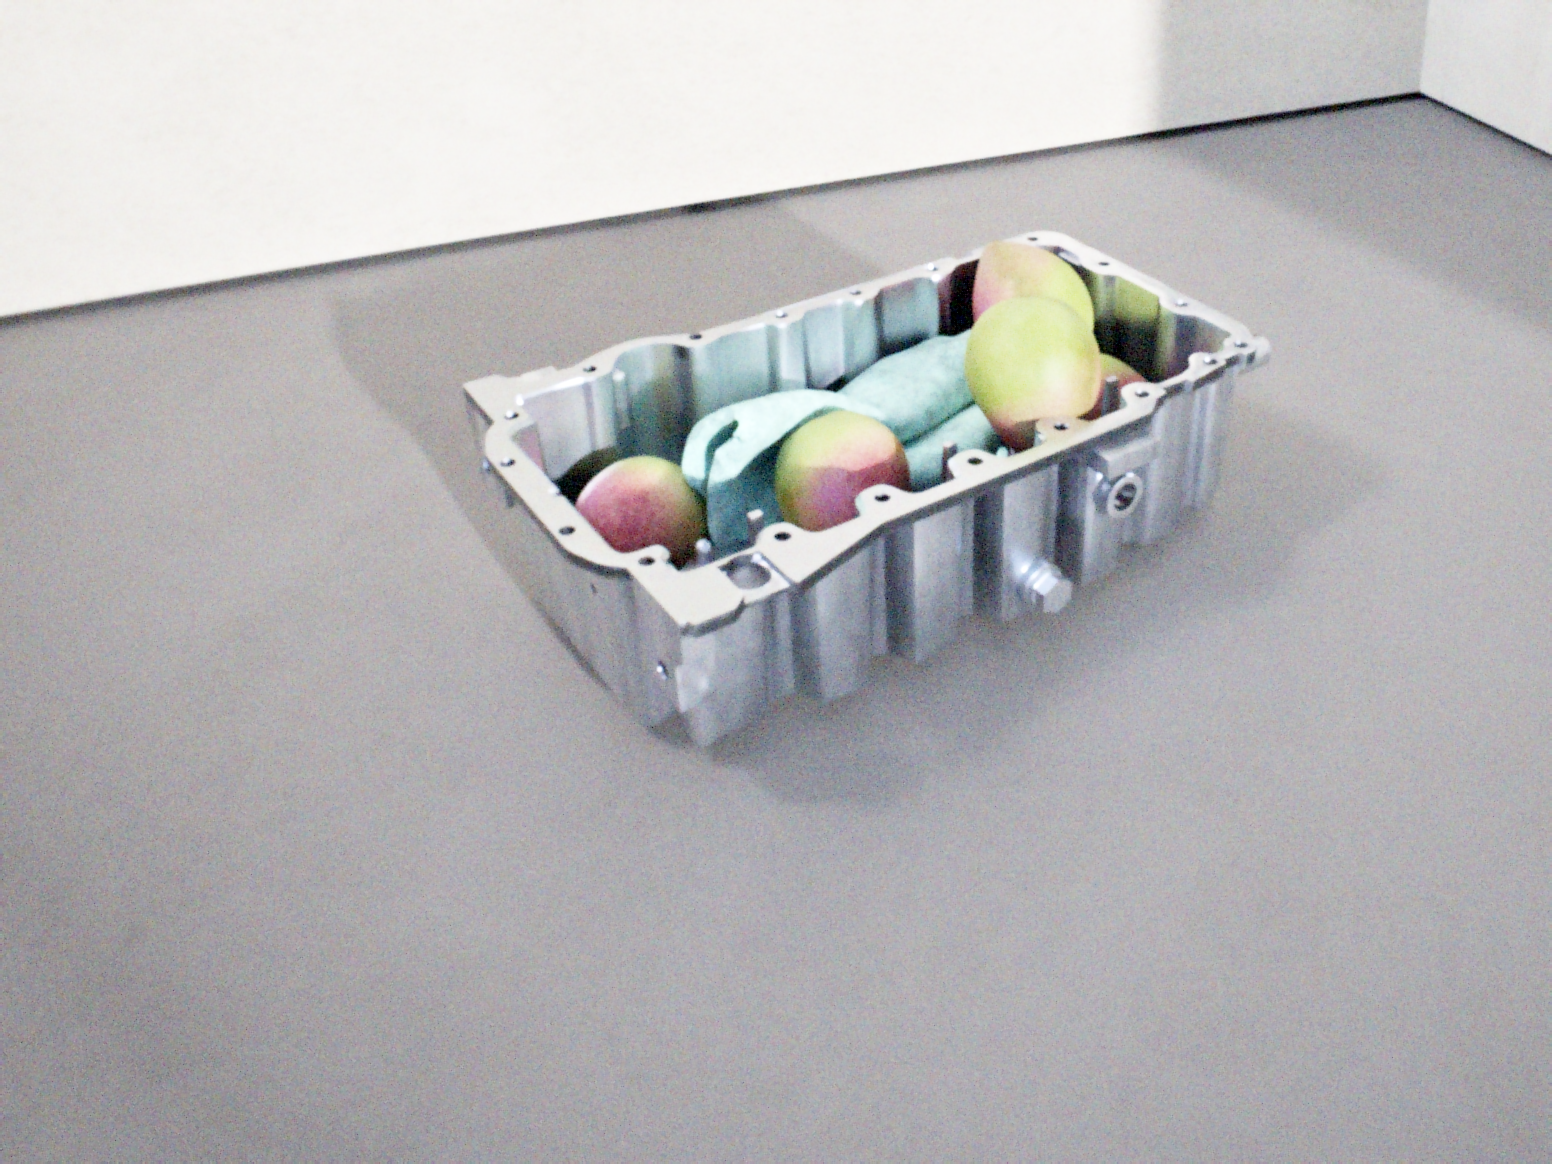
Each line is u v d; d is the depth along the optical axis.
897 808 0.732
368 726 0.768
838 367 0.979
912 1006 0.621
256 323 1.184
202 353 1.136
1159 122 1.580
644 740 0.771
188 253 1.212
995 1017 0.616
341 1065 0.573
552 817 0.717
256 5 1.168
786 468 0.828
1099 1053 0.599
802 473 0.819
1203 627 0.866
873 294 0.971
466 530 0.937
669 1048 0.595
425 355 1.144
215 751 0.741
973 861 0.700
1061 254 1.040
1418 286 1.279
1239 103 1.615
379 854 0.686
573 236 1.351
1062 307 0.857
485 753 0.755
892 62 1.429
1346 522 0.962
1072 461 0.842
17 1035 0.564
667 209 1.409
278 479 0.980
